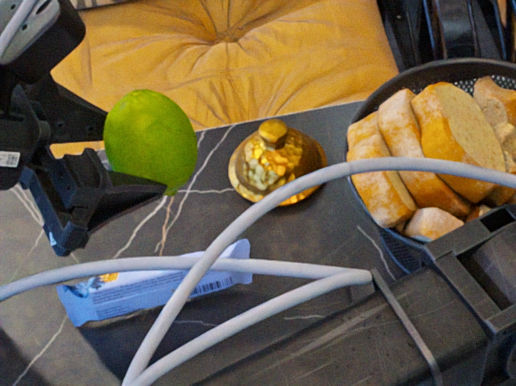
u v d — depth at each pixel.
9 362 1.079
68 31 0.688
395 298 0.581
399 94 1.061
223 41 1.741
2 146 0.719
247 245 1.064
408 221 1.021
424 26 2.093
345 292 1.090
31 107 0.735
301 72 1.604
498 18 1.610
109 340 1.084
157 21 1.706
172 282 1.065
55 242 0.745
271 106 1.594
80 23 0.696
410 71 1.116
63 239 0.703
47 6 0.690
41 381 1.065
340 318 0.581
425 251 0.598
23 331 1.097
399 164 0.615
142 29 1.703
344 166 0.607
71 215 0.718
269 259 1.119
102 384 1.058
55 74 1.634
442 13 1.464
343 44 1.622
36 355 1.081
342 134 1.198
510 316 0.571
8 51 0.687
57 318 1.102
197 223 1.151
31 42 0.681
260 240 1.132
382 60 1.619
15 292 0.634
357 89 1.582
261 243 1.130
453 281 0.586
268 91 1.619
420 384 0.565
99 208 0.772
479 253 0.601
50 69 0.699
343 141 1.192
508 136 1.069
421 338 0.568
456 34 1.465
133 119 0.781
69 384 1.060
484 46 2.269
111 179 0.748
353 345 0.571
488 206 1.096
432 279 0.593
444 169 0.621
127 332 1.087
